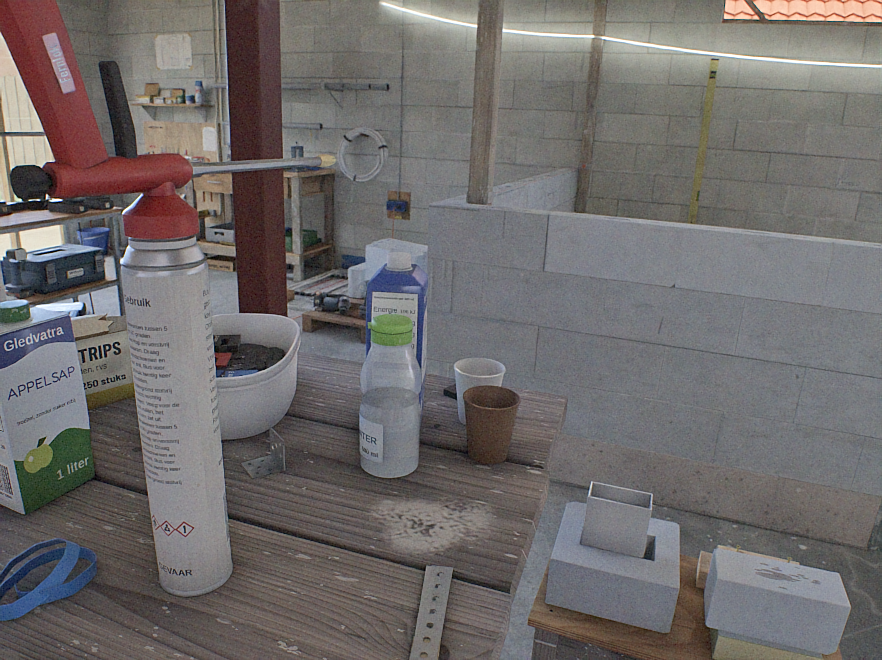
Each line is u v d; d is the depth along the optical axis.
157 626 0.508
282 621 0.522
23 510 0.636
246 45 1.205
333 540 0.630
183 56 5.634
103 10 5.784
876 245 1.874
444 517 0.673
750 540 2.110
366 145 5.213
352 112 5.179
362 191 5.343
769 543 2.096
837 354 1.938
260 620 0.522
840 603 0.938
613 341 2.197
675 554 1.125
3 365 0.592
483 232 2.263
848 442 1.995
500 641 0.536
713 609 1.010
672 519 2.218
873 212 4.008
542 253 2.205
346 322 3.853
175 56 5.666
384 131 5.121
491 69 2.202
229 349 0.945
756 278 1.969
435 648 0.494
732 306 2.019
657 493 2.288
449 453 0.804
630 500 1.148
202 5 5.422
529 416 0.914
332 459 0.778
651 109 4.345
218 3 5.359
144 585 0.553
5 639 0.483
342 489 0.716
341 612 0.535
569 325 2.239
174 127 5.863
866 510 2.029
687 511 2.260
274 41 1.241
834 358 1.945
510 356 2.357
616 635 1.067
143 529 0.629
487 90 2.228
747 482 2.154
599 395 2.269
